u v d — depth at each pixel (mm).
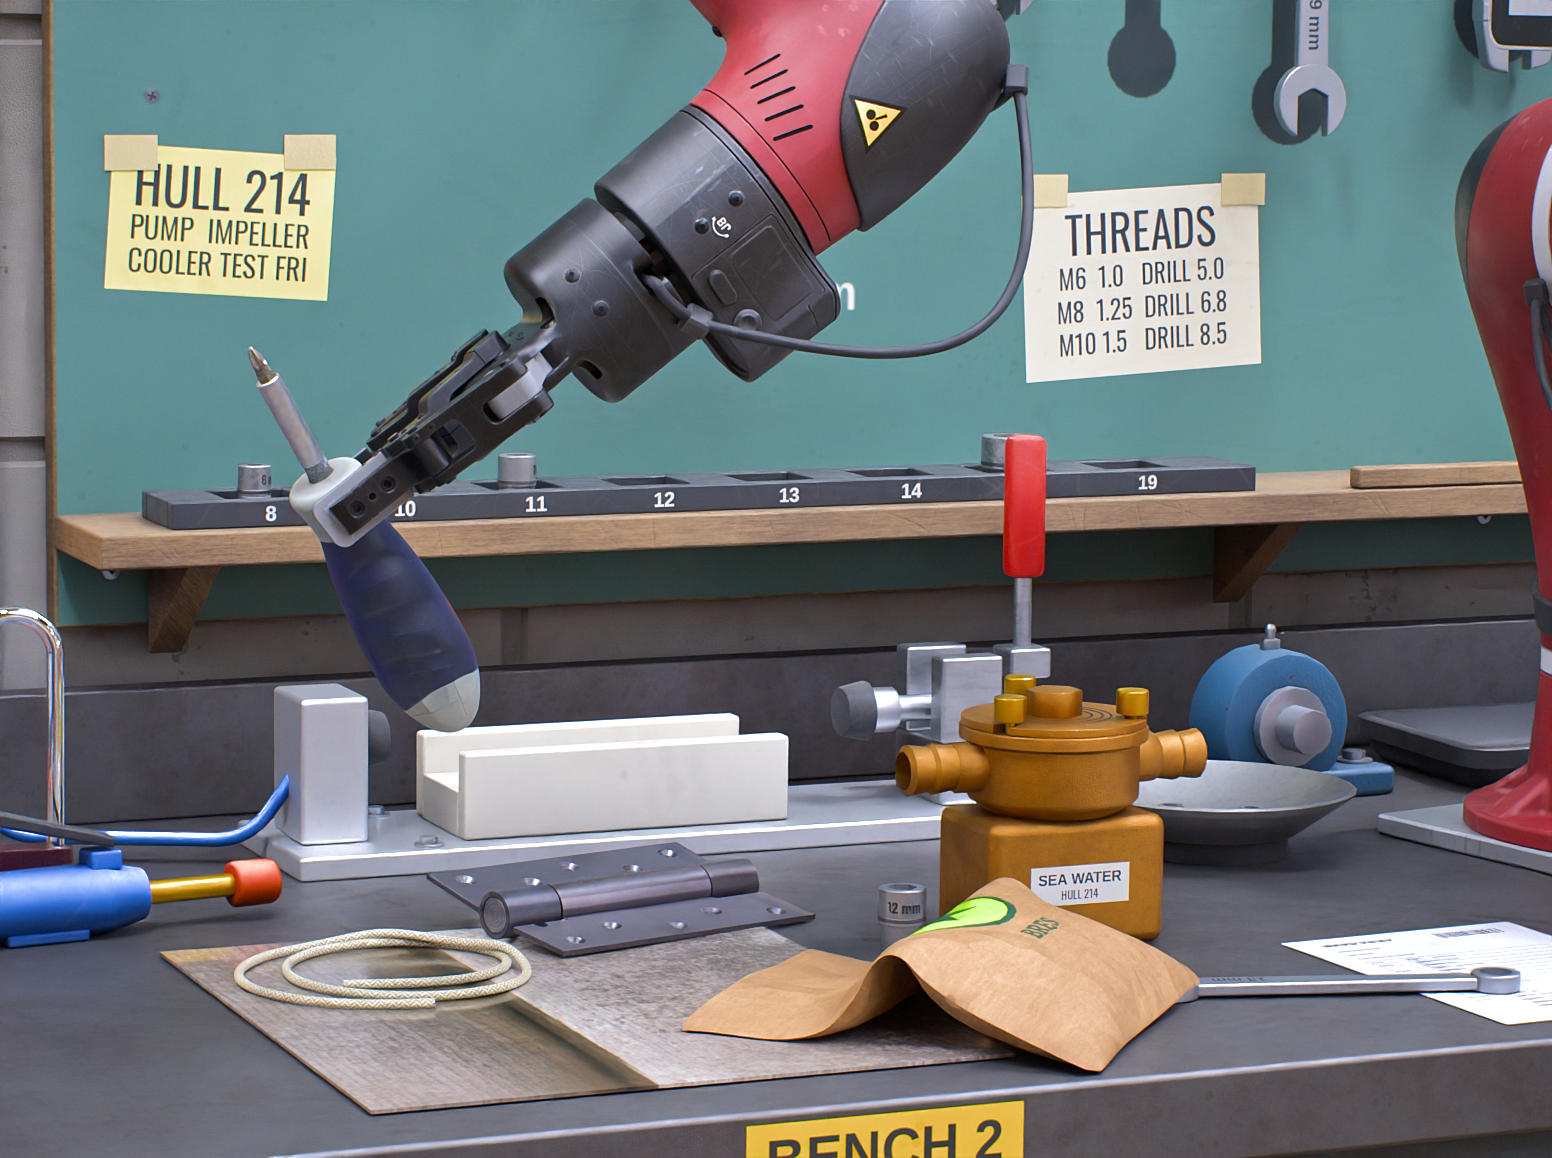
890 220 2517
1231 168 2596
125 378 2358
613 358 1858
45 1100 1779
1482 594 2721
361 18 2384
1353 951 2081
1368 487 2548
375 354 2409
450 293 2422
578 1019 1918
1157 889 2096
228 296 2374
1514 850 2289
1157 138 2575
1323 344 2633
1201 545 2618
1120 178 2569
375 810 2323
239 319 2378
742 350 1874
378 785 2418
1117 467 2551
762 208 1860
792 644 2547
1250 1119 1862
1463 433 2678
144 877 2089
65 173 2332
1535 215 2185
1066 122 2552
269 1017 1914
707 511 2401
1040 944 1900
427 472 1832
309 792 2240
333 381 2402
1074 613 2615
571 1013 1929
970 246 2538
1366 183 2632
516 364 1816
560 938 2050
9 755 2337
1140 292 2582
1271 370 2622
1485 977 1994
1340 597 2683
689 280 1858
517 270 1865
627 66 2445
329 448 2405
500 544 2349
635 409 2471
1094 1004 1877
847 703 2366
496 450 2442
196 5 2349
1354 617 2688
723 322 1871
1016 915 1931
